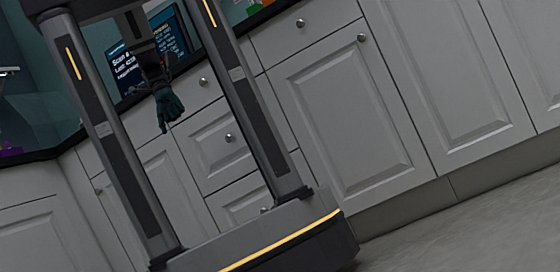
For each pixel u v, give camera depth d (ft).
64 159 7.396
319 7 6.336
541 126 6.330
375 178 6.789
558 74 6.160
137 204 4.392
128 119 7.080
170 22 8.202
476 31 6.163
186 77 6.800
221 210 7.202
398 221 7.206
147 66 5.916
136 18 5.524
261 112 4.836
